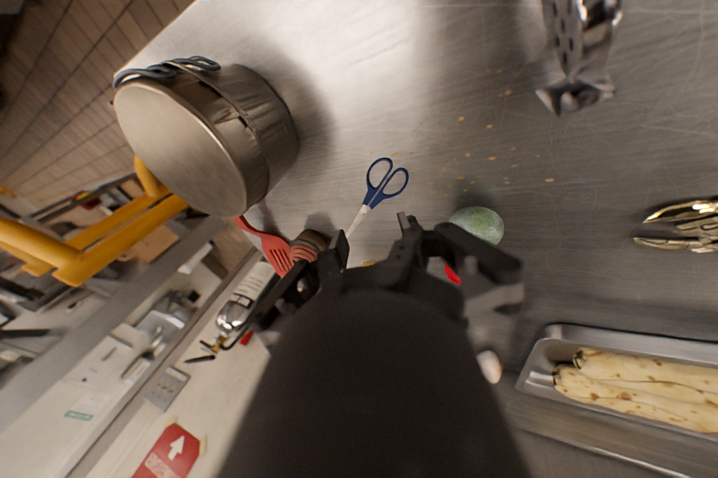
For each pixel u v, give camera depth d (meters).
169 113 0.166
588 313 0.299
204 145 0.177
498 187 0.221
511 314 0.092
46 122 2.028
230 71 0.200
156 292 2.419
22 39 1.434
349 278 0.118
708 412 0.304
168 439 0.674
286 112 0.235
